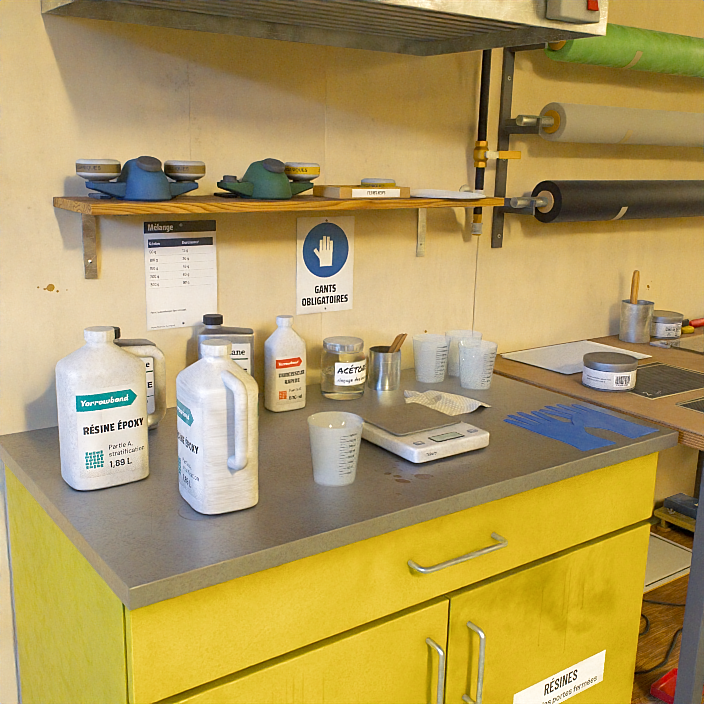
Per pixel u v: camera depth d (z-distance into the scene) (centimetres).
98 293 157.6
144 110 155.7
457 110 199.2
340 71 178.4
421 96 192.2
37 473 134.2
